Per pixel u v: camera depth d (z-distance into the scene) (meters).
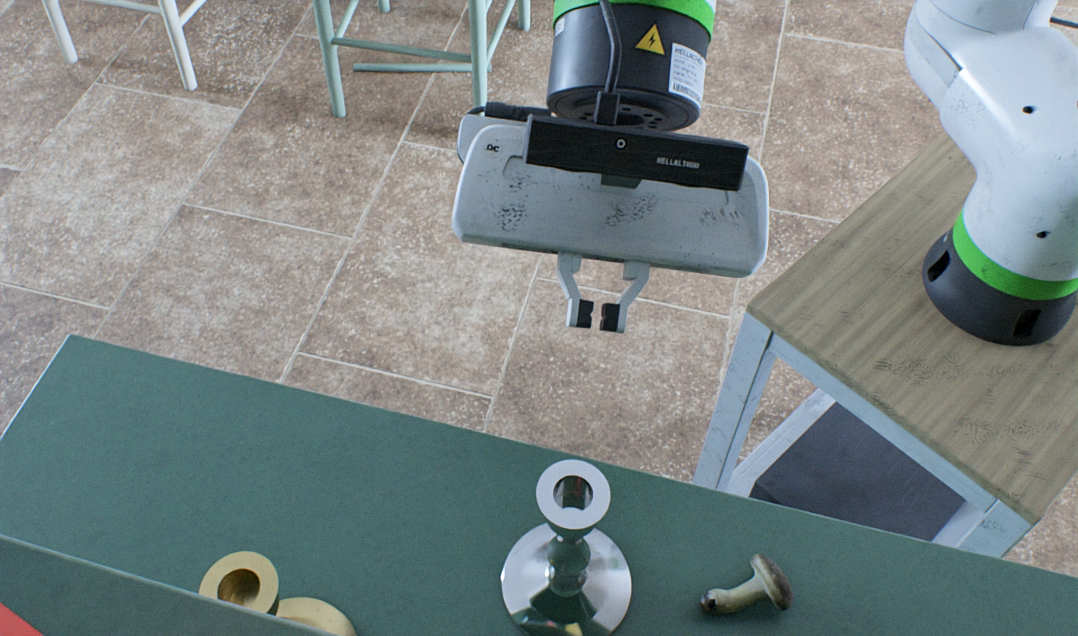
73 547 0.663
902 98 2.216
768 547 0.652
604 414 1.725
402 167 2.119
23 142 2.196
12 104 2.278
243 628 0.250
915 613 0.622
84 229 2.028
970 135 0.890
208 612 0.252
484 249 1.969
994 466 0.881
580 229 0.581
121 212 2.055
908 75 2.265
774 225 1.990
